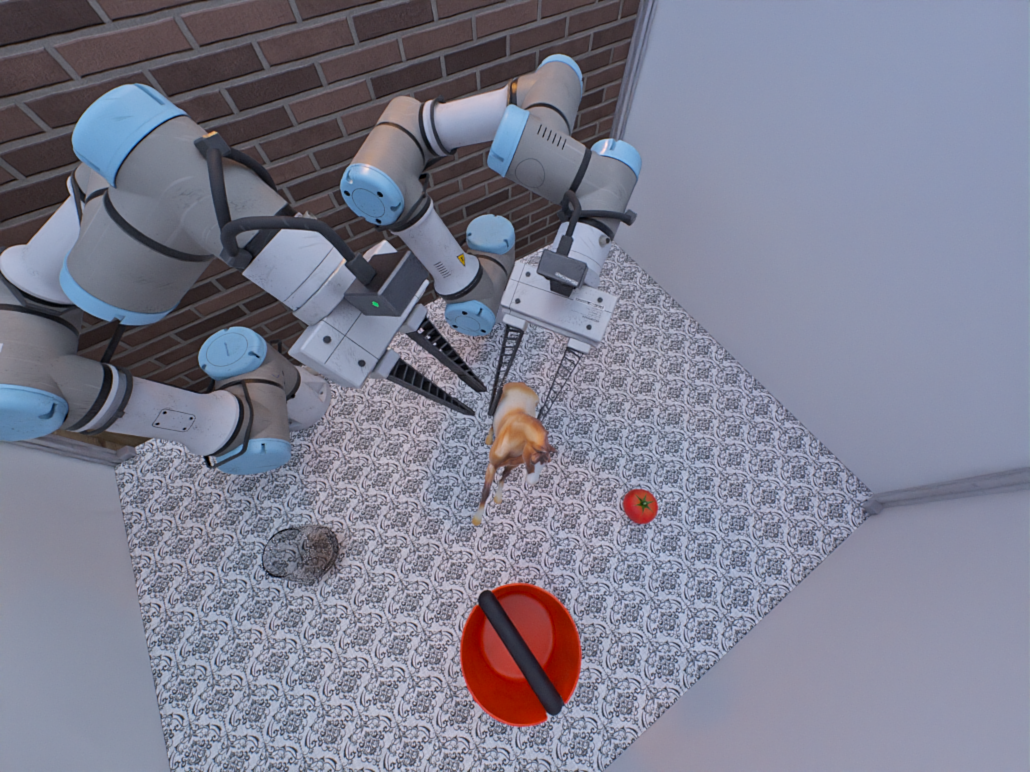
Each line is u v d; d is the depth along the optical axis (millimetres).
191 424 452
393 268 244
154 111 212
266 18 794
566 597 601
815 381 664
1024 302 407
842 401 640
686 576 616
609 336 818
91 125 200
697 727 470
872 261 505
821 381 654
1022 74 339
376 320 314
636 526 648
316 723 530
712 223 682
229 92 849
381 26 910
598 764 514
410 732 527
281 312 1378
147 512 650
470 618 488
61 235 320
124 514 648
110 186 230
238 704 538
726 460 701
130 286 260
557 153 372
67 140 769
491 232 668
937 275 456
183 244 248
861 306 543
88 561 554
